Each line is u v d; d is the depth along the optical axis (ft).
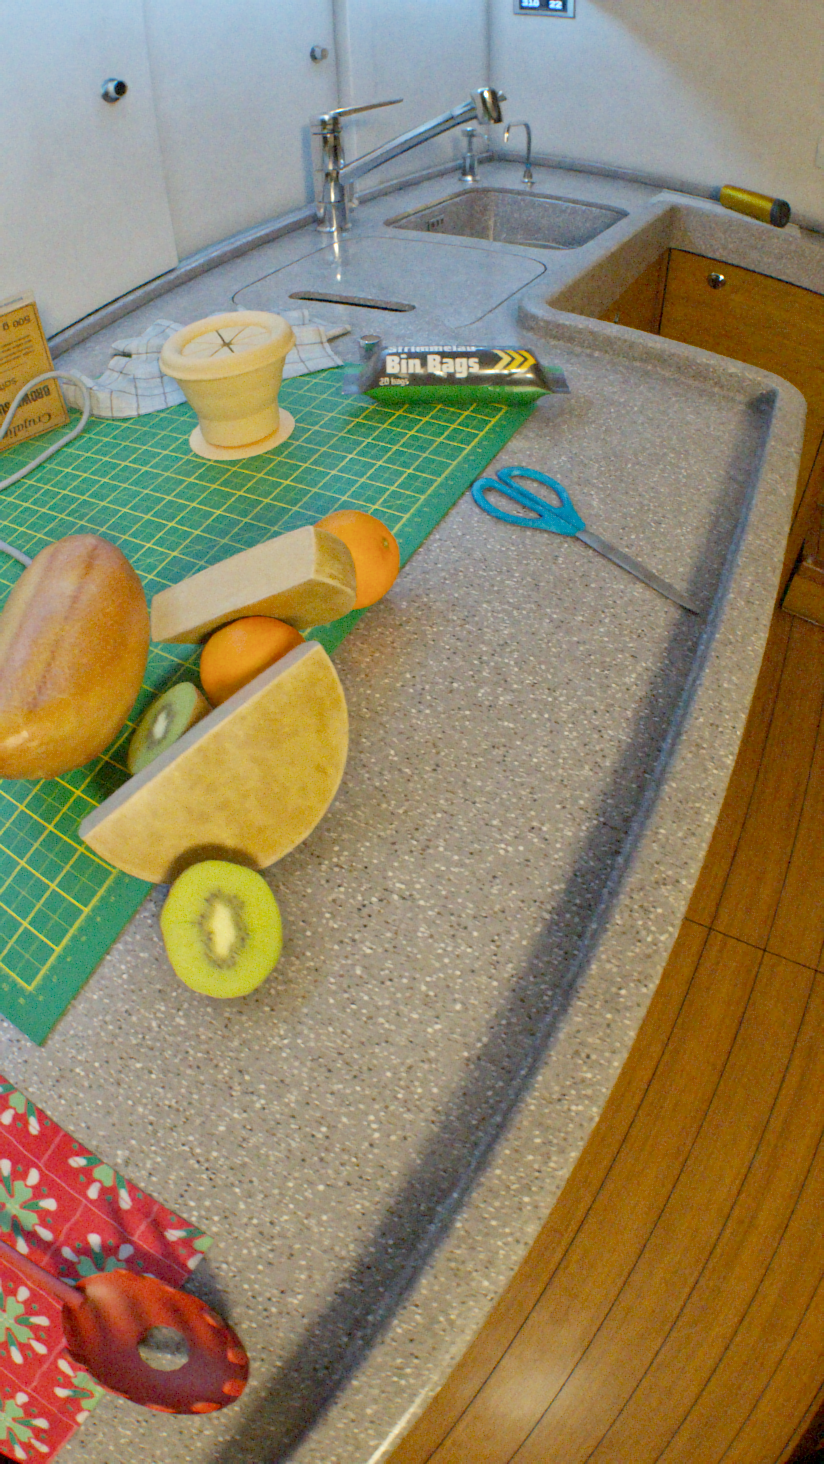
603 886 1.130
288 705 1.087
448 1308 0.679
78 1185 0.842
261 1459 0.583
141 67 1.973
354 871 1.162
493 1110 0.927
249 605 1.199
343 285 2.689
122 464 1.888
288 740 1.095
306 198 3.418
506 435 1.886
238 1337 0.673
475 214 4.097
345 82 3.039
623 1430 2.284
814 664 5.335
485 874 1.152
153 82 2.135
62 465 1.918
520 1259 0.723
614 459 1.831
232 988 0.976
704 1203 3.110
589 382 2.101
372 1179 0.871
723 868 4.346
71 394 2.082
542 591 1.527
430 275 2.738
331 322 2.428
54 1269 0.752
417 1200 0.850
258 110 2.733
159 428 1.995
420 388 1.893
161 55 2.061
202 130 2.538
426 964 1.066
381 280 2.711
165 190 2.515
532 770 1.266
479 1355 2.677
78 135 1.968
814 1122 3.302
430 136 2.749
